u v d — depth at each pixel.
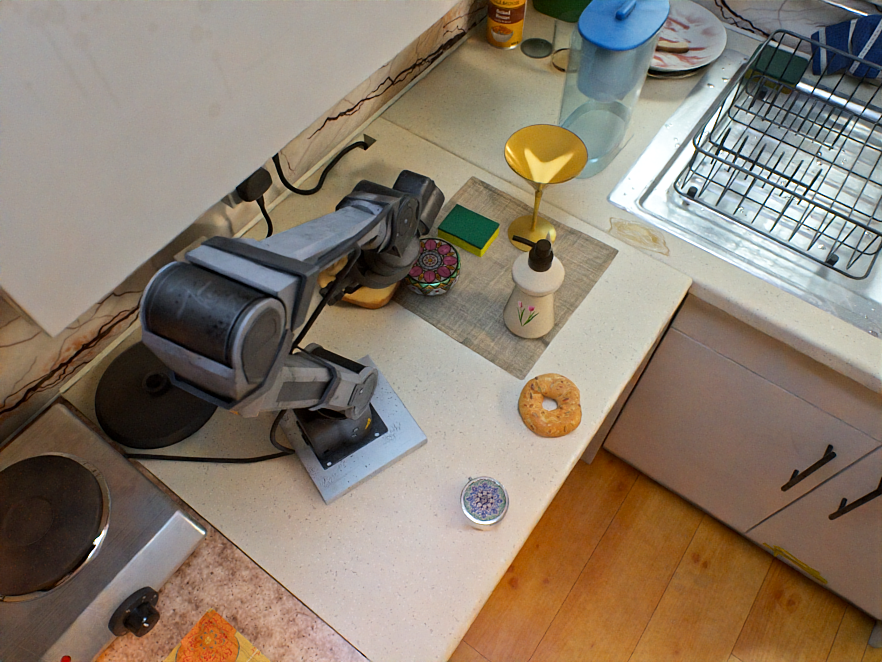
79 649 0.680
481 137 1.142
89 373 0.900
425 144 1.133
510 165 0.871
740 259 0.995
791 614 1.572
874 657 1.521
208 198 0.462
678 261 0.998
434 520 0.793
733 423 1.241
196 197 0.452
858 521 1.219
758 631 1.553
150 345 0.461
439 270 0.939
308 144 1.056
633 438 1.521
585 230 1.031
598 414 0.865
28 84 0.318
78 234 0.387
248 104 0.448
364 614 0.737
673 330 1.153
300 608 0.743
